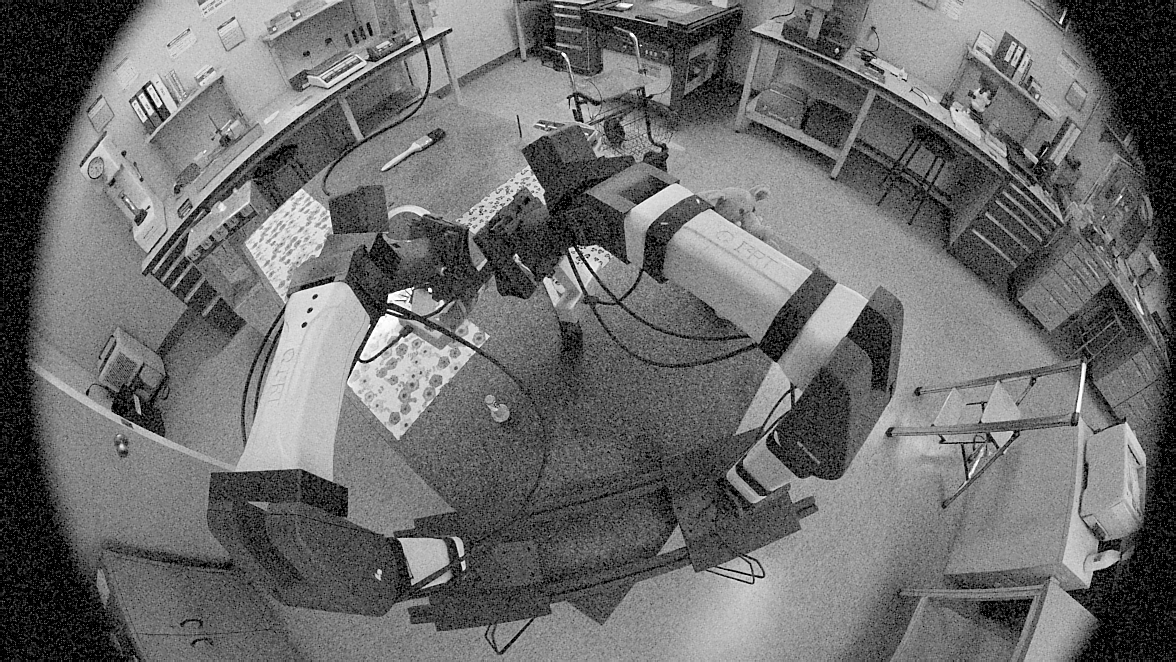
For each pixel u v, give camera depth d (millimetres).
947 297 1978
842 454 229
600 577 550
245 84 1552
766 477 397
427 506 1511
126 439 656
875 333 226
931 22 1464
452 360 758
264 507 185
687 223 279
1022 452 1130
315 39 1777
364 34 1925
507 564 545
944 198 2201
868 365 200
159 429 1534
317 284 288
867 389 210
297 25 1589
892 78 1757
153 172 1265
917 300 1964
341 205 328
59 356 862
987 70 1398
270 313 1692
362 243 316
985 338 1833
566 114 2794
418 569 322
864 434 243
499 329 790
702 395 719
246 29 1296
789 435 271
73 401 427
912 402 1670
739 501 477
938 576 1245
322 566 170
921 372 1745
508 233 425
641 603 1333
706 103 2890
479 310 812
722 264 258
